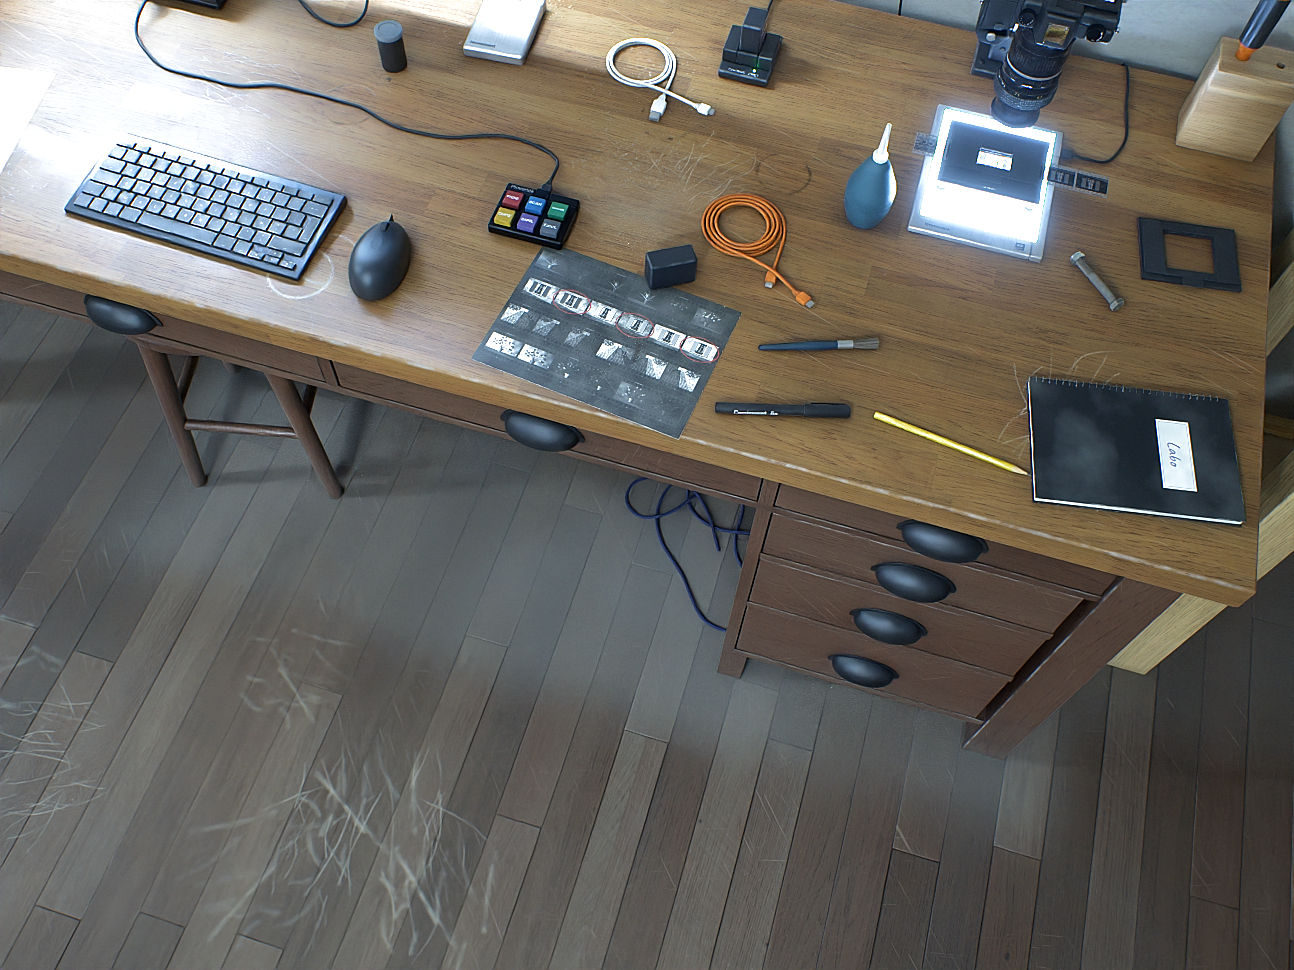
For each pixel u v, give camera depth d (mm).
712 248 1307
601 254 1297
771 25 1491
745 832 1721
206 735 1765
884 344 1249
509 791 1739
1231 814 1758
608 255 1297
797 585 1492
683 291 1275
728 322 1256
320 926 1638
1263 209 1363
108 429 2022
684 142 1385
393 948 1628
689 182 1354
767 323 1258
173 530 1932
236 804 1716
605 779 1752
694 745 1783
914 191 1359
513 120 1394
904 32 1493
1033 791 1765
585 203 1333
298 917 1643
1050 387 1216
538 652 1848
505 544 1939
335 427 2039
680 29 1482
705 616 1888
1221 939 1669
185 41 1441
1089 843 1729
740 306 1268
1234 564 1134
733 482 1316
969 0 1502
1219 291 1301
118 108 1382
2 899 1641
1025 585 1321
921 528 1265
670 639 1866
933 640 1513
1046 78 1205
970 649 1504
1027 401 1218
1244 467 1188
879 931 1659
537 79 1429
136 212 1292
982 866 1708
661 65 1448
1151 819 1750
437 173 1348
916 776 1771
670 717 1803
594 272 1284
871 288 1286
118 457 1995
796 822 1732
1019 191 1323
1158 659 1805
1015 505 1158
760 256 1303
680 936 1647
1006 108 1256
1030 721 1627
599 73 1438
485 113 1398
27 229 1288
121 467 1986
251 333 1262
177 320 1374
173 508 1952
